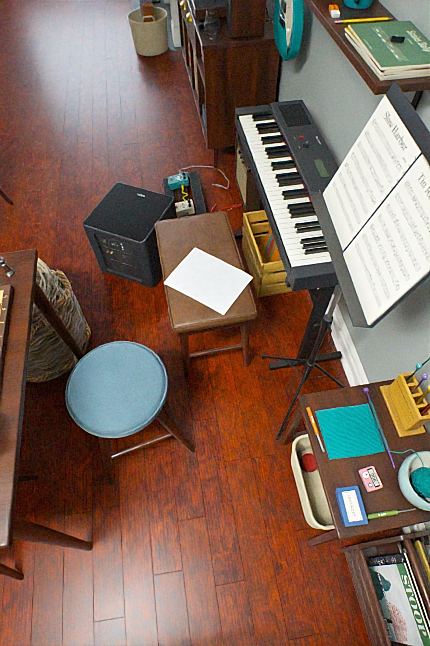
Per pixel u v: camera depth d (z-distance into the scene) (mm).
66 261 2239
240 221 2370
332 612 1351
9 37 3834
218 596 1386
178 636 1327
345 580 1400
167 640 1322
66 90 3241
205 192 2516
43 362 1701
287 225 1334
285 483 1583
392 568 1203
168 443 1680
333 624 1333
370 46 953
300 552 1453
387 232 853
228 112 2252
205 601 1379
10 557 1464
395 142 854
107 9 4118
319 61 1666
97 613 1367
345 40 1036
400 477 1072
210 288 1536
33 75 3399
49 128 2951
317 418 1229
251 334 1954
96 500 1566
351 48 1011
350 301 917
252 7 1856
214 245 1659
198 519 1521
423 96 1054
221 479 1598
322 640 1310
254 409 1750
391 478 1130
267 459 1635
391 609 1222
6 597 1396
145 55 3522
